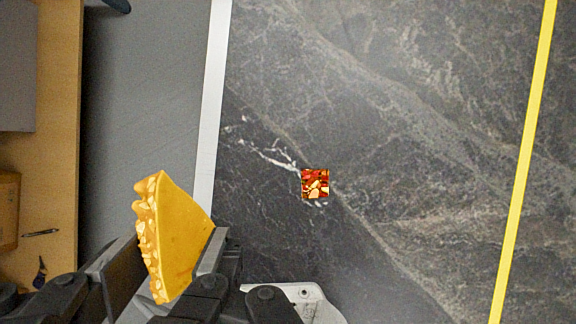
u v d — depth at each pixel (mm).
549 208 439
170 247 125
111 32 1189
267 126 459
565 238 440
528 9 420
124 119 1212
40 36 986
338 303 473
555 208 438
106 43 1194
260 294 92
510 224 444
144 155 1218
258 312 87
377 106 445
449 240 453
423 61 436
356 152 453
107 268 108
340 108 449
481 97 434
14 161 1027
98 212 1251
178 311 87
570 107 426
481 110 435
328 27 442
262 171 465
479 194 444
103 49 1196
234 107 461
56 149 1012
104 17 1186
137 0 1172
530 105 429
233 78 457
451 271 456
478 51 429
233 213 474
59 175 1018
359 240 462
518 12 421
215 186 472
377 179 453
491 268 451
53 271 1048
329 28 442
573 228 438
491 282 453
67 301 90
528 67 426
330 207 462
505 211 443
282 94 454
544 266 445
